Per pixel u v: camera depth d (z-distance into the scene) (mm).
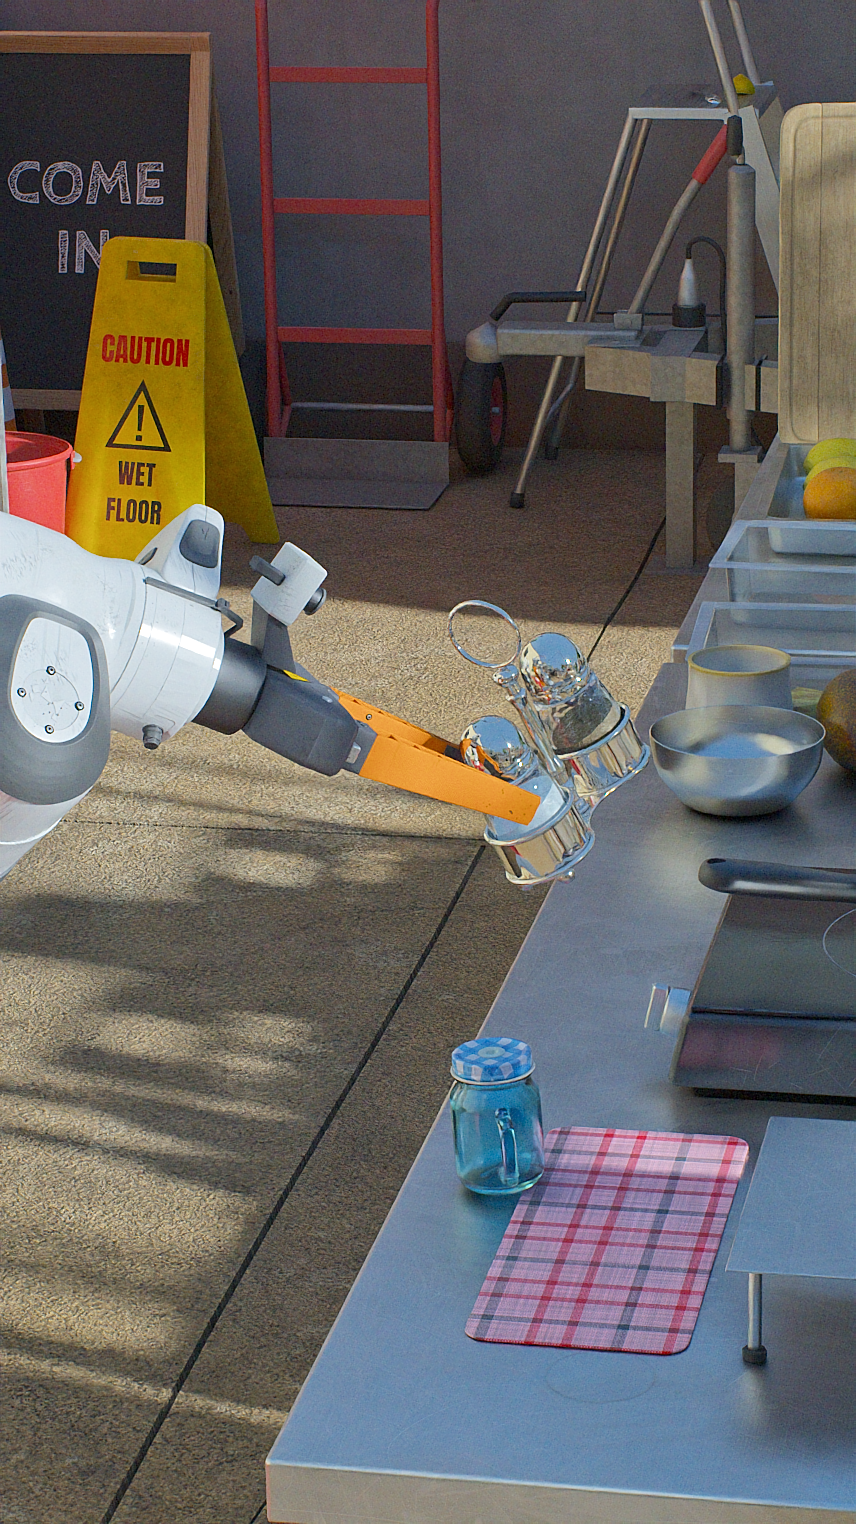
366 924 5393
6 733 1928
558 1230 2335
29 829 1970
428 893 5507
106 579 2021
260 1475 3899
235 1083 4863
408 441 7745
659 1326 2210
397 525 7472
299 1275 4335
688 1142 2454
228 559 7259
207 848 5710
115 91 7702
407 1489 2061
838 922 2646
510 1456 2071
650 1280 2267
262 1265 4361
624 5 7739
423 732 2160
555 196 7889
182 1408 4039
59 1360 4149
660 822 3049
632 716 6279
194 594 2041
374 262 8009
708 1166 2419
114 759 6123
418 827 5780
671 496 7077
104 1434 3988
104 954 5303
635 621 6805
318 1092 4830
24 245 7754
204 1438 3976
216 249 7900
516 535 7382
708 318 7904
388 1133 4704
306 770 6049
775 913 2665
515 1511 2052
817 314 4140
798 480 4064
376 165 7944
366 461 7775
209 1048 4974
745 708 3138
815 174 4093
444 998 5122
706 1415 2110
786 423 4178
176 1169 4616
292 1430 2104
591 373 6980
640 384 6927
